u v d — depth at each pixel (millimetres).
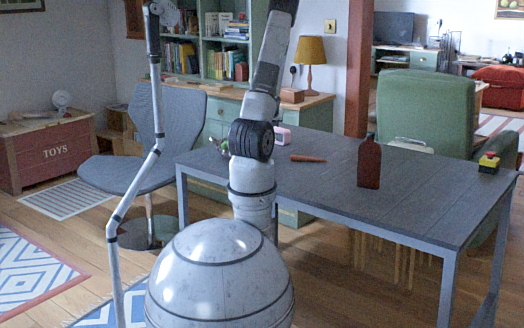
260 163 1723
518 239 3253
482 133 5441
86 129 4415
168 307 1550
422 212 1793
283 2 1846
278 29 1827
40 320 2533
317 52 3300
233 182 1760
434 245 1625
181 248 1625
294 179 2103
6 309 2612
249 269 1573
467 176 2111
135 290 2758
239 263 1571
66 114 4282
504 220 2200
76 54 4704
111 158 3338
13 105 4316
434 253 1632
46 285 2813
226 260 1563
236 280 1541
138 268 2980
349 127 3450
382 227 1724
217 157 2376
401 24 8100
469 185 2020
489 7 7384
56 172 4256
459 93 2723
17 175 3981
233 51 3786
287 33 1830
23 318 2550
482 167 2142
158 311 1578
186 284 1541
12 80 4272
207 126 3745
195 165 2282
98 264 3028
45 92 4525
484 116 6104
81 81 4793
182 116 3291
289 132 2520
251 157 1726
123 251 3170
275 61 1788
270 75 1771
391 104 3006
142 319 2520
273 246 1735
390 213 1788
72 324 2492
